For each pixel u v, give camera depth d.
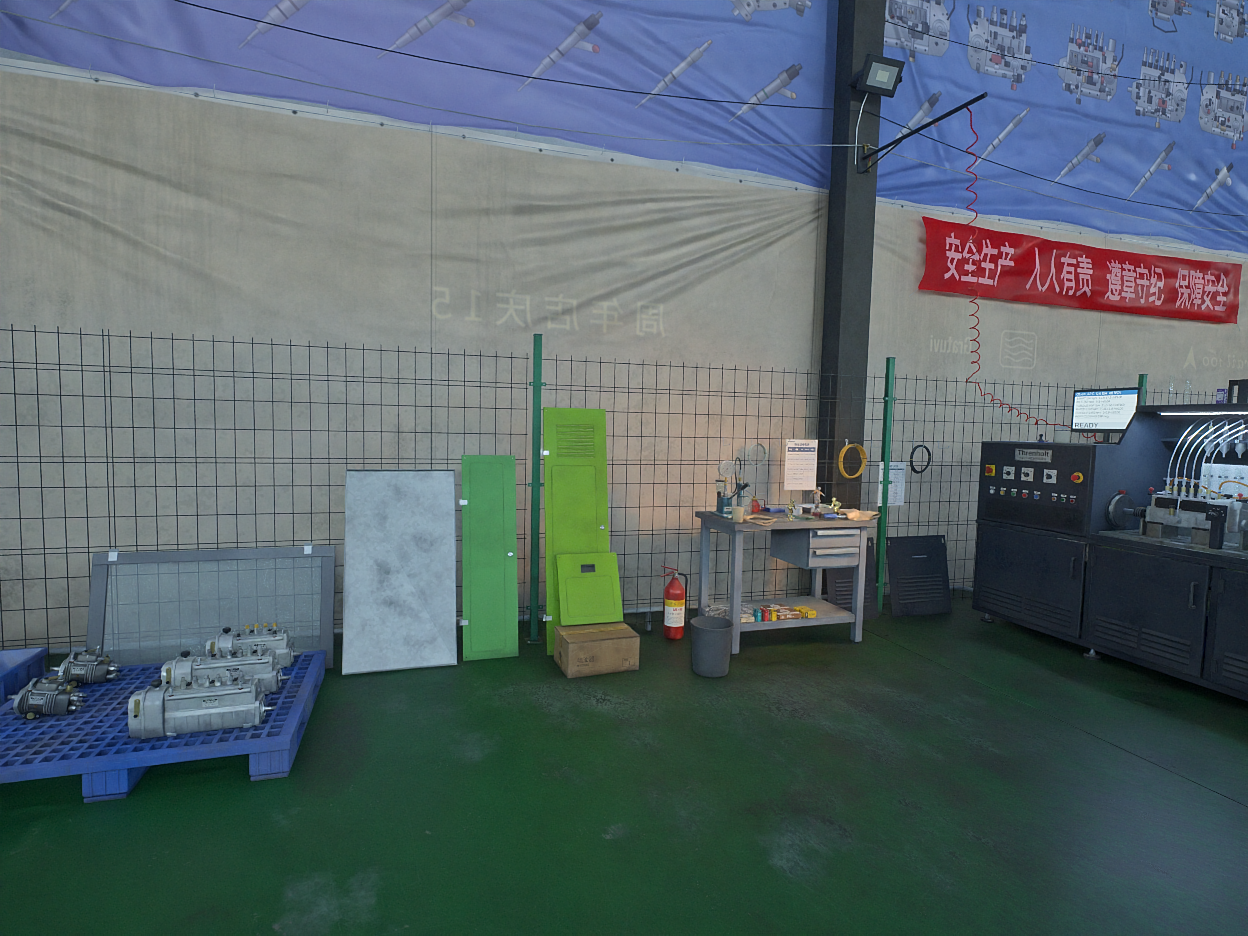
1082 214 5.670
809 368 4.978
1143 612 3.584
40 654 3.102
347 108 3.841
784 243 4.821
